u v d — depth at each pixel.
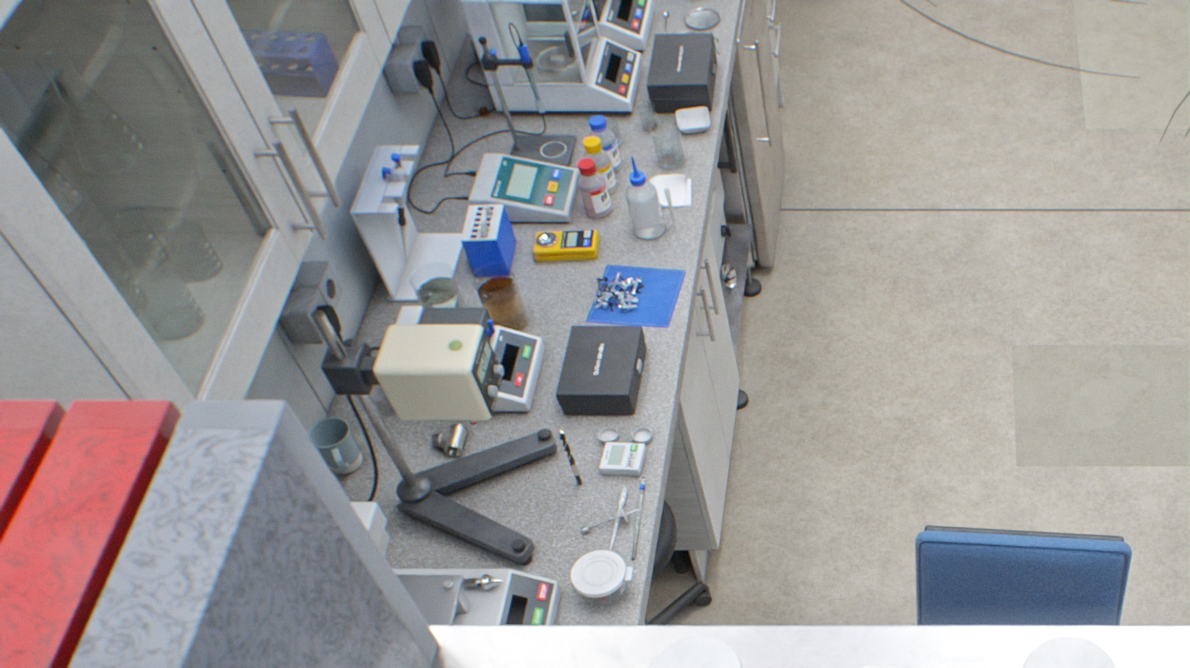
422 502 2.457
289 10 2.145
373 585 1.061
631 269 2.882
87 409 0.916
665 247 2.924
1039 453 3.772
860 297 4.141
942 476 3.723
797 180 4.468
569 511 2.496
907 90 4.761
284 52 2.051
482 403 2.190
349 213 2.738
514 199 2.932
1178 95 4.748
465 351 2.145
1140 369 3.964
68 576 0.834
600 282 2.859
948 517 3.639
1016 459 3.759
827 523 3.625
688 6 3.467
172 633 0.810
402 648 1.117
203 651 0.819
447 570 2.325
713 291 3.091
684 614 3.451
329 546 0.986
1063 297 4.143
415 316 2.620
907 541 3.591
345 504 1.011
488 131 3.160
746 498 3.675
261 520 0.888
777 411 3.863
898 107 4.703
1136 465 3.748
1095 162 4.528
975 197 4.420
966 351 4.006
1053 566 2.497
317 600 0.967
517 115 3.197
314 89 2.114
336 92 2.025
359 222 2.646
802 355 3.994
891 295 4.146
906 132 4.621
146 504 0.868
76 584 0.831
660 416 2.636
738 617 3.446
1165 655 1.190
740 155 3.812
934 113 4.684
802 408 3.870
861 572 3.530
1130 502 3.671
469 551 2.441
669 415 2.637
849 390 3.912
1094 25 4.999
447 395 2.169
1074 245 4.284
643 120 3.187
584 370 2.620
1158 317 4.093
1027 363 3.977
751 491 3.689
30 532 0.854
